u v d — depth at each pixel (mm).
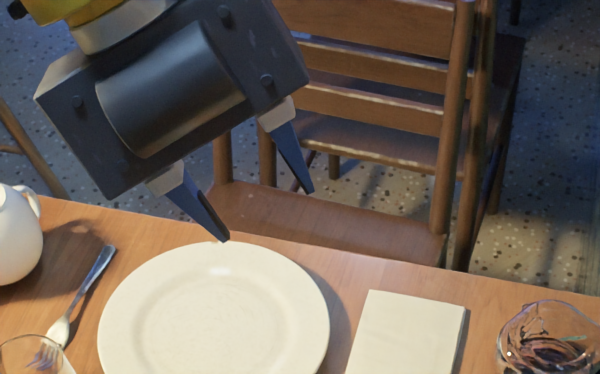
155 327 1142
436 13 1414
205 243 1214
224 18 518
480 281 1189
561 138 2477
